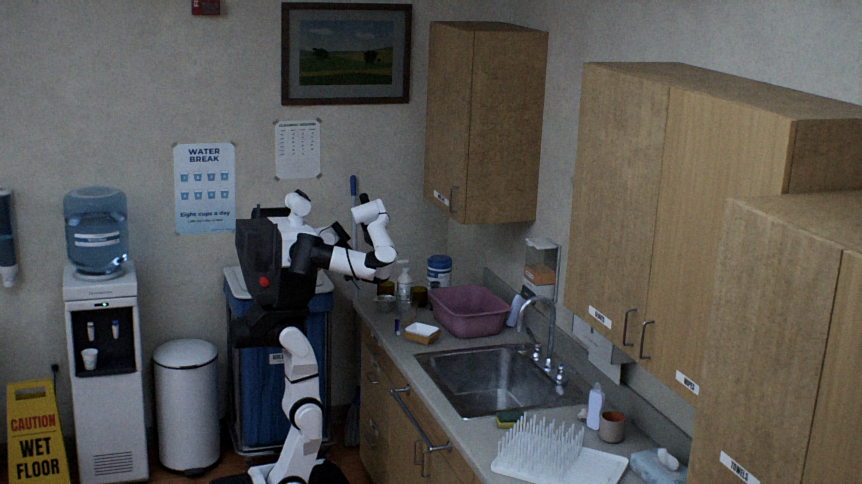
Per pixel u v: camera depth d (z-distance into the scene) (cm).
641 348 253.6
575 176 289.7
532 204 392.0
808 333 174.8
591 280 284.1
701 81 249.4
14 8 398.3
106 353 424.4
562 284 375.1
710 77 258.3
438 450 329.0
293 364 371.5
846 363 165.8
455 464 326.4
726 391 199.7
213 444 453.8
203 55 429.5
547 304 388.9
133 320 415.2
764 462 188.8
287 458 387.5
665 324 247.7
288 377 380.3
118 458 430.0
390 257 343.8
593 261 282.3
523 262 408.5
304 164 459.1
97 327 419.8
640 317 259.2
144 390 465.5
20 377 443.7
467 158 377.0
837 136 202.7
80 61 413.1
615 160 266.8
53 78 411.4
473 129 374.1
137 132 429.7
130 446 430.2
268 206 459.5
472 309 418.9
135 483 440.5
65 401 454.1
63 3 404.1
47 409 410.1
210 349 447.0
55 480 411.9
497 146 379.5
